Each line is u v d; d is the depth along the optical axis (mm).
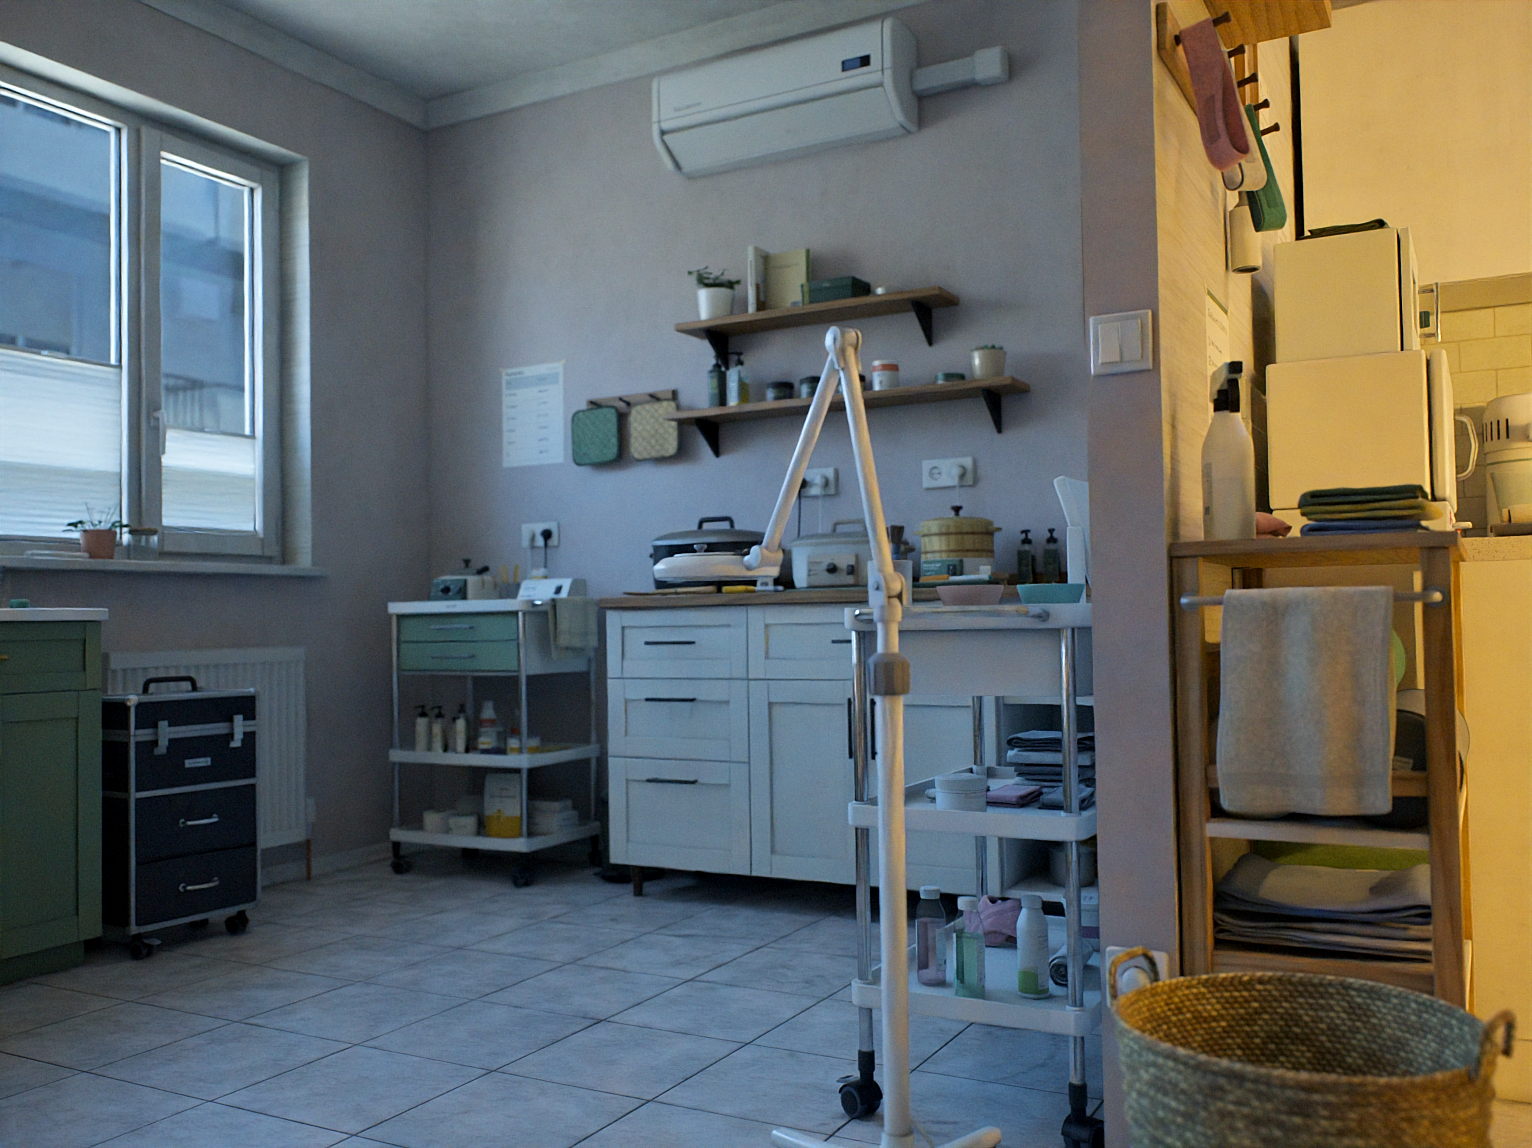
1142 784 1774
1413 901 1697
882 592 1635
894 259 3915
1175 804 1772
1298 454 2336
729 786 3629
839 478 3988
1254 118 2114
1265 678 1654
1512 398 2932
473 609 4085
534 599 4041
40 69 3612
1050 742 2397
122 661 3578
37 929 2991
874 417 3937
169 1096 2248
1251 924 1786
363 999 2815
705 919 3519
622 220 4390
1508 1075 2129
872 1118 2096
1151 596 1773
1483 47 2900
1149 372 1780
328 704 4335
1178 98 1933
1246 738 1661
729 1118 2106
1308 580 2283
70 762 3079
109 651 3655
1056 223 3681
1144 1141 1356
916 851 3362
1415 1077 1213
